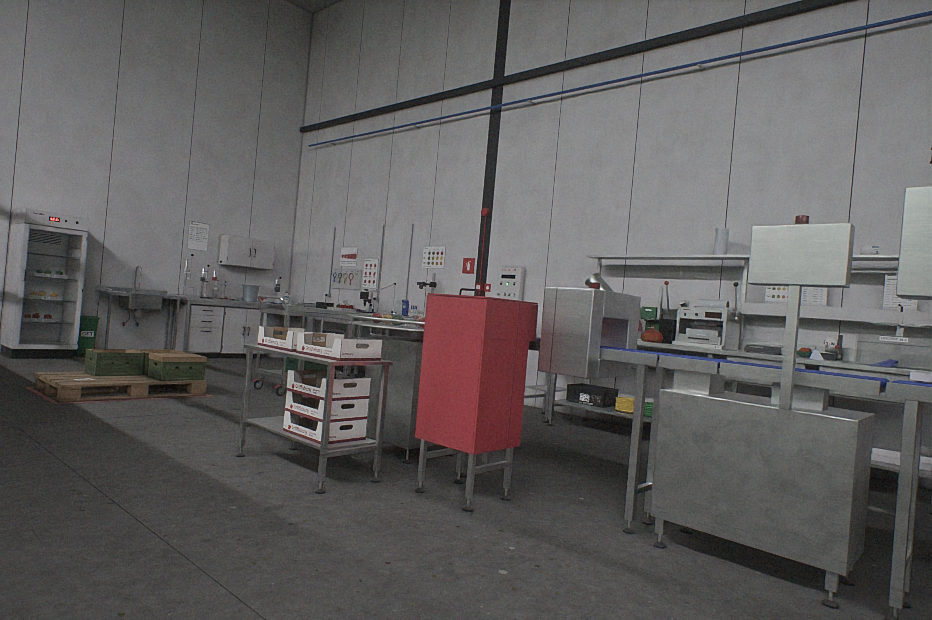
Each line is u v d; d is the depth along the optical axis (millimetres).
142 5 8502
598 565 2549
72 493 2867
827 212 5063
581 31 6801
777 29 5417
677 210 5925
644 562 2627
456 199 7941
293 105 10346
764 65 5471
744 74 5582
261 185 9997
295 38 10298
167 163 8874
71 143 7968
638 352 3010
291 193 10420
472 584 2268
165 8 8728
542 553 2625
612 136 6455
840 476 2341
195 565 2237
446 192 8073
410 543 2607
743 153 5543
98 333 8339
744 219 5501
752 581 2530
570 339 3104
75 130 7992
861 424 2372
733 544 2954
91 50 8074
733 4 5691
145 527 2539
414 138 8566
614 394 5779
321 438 3190
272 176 10135
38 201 7739
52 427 4080
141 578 2099
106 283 8374
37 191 7725
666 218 5996
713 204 5696
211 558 2299
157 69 8696
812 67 5209
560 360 3136
